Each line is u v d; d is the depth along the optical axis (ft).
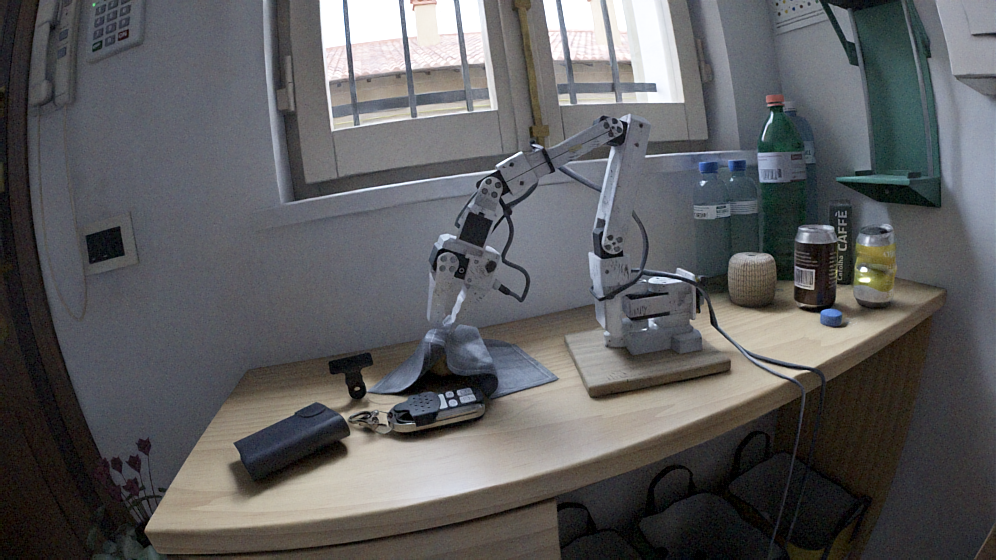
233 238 1.873
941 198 1.532
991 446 1.178
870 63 1.762
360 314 2.087
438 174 2.392
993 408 1.209
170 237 1.784
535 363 1.694
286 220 1.823
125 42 1.474
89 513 1.758
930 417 1.665
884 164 1.866
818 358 1.308
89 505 1.752
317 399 1.590
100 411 1.774
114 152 1.626
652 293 1.537
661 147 2.701
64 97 1.394
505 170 1.389
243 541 0.868
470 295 1.535
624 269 1.497
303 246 1.968
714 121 2.651
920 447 1.716
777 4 2.275
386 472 1.103
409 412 1.307
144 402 1.849
